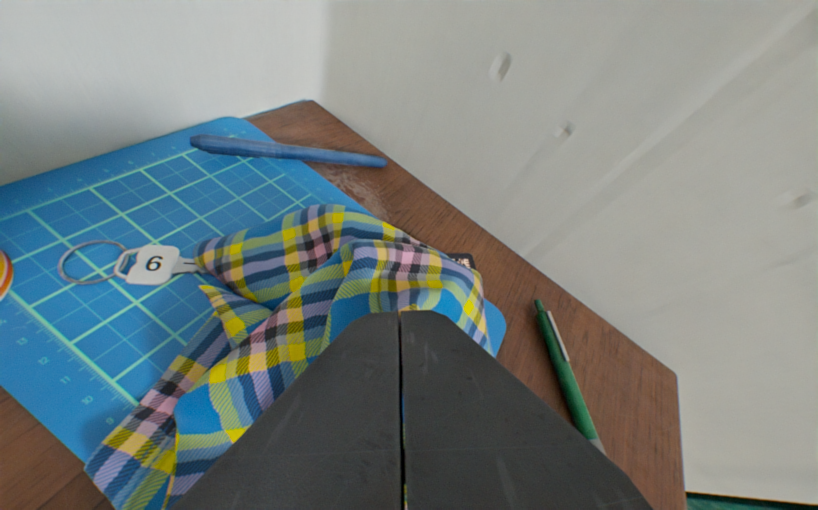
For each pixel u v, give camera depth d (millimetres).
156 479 104
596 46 161
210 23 178
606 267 233
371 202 229
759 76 137
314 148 221
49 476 102
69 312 126
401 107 248
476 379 64
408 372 66
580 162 199
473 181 252
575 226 227
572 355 212
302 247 147
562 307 236
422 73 221
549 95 186
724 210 172
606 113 176
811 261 165
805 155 143
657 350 252
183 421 107
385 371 67
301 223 151
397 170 262
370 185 239
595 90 172
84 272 136
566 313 234
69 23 133
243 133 219
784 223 162
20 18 122
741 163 157
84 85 150
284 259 143
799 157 145
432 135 248
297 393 62
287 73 246
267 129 234
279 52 228
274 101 254
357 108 274
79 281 132
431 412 55
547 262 260
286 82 251
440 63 210
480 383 63
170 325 136
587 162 196
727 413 252
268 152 205
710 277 197
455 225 247
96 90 155
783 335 194
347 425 53
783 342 196
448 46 201
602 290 246
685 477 330
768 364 210
